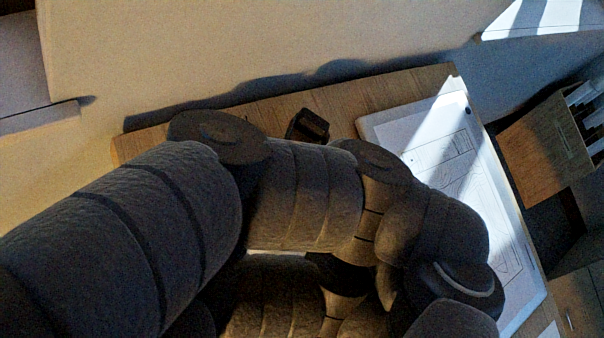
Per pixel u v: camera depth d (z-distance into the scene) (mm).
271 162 95
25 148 504
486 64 1219
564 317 1995
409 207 105
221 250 81
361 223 107
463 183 792
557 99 2108
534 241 2348
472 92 1456
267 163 94
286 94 708
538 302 788
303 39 625
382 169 108
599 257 1825
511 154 2421
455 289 98
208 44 525
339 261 127
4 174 525
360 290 120
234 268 110
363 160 109
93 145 591
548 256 2370
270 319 109
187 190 74
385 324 114
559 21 1229
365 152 112
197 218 73
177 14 448
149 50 477
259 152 93
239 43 557
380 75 823
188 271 70
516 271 783
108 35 419
